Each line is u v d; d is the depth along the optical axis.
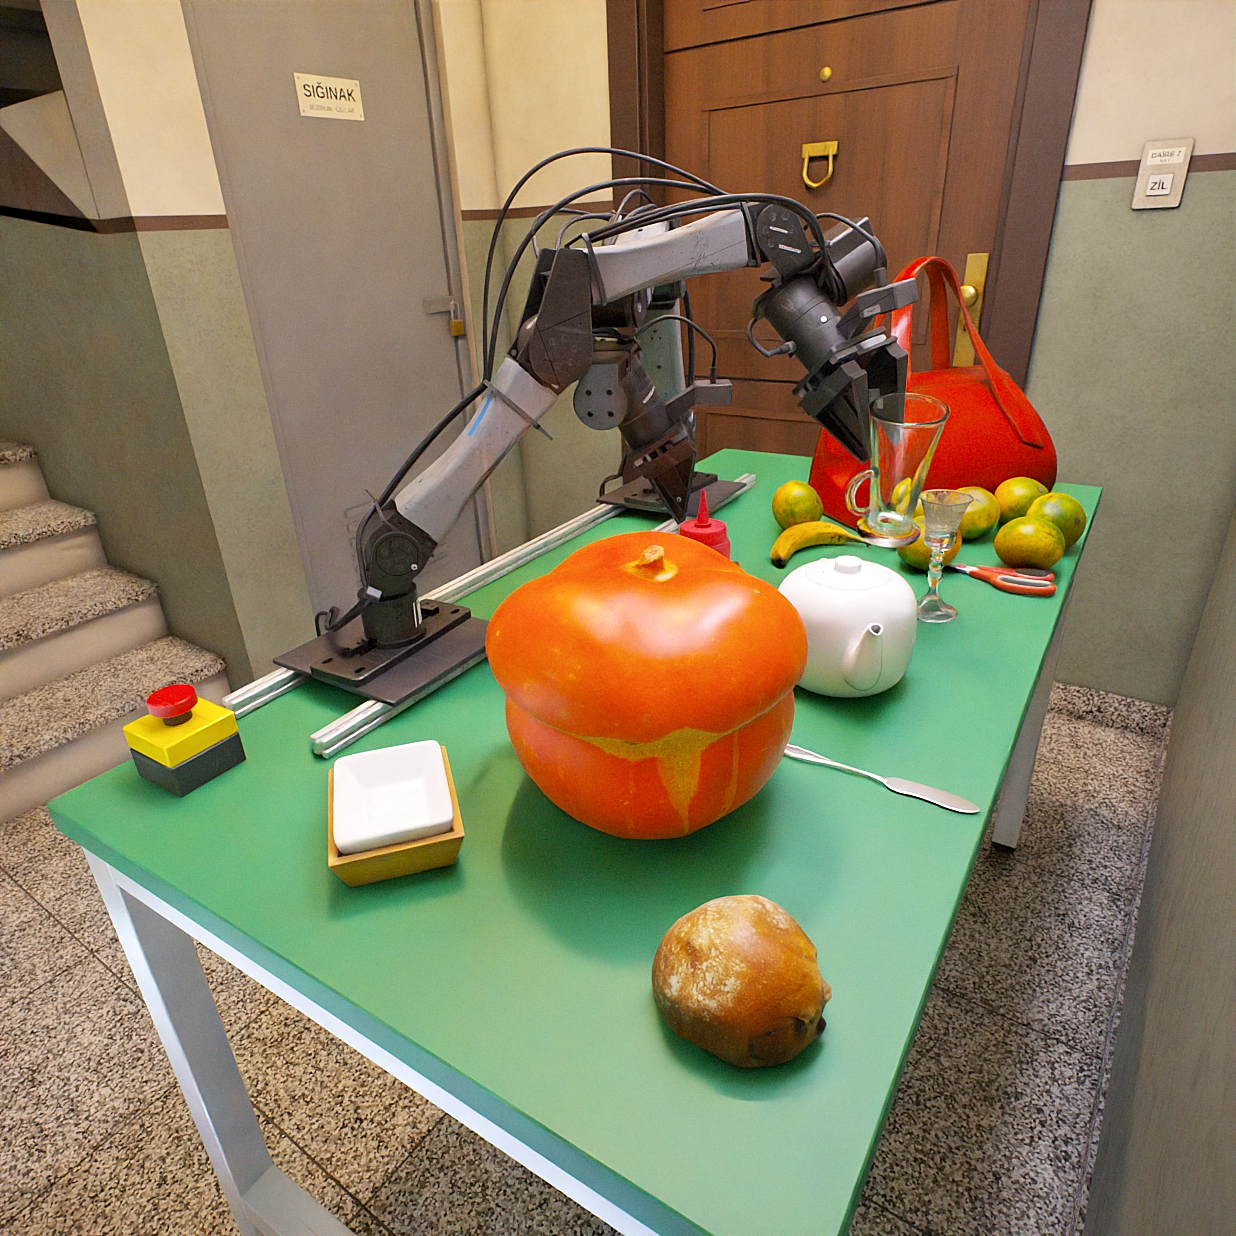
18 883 1.755
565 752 0.577
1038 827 1.761
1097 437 1.870
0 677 2.114
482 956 0.546
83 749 2.056
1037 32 1.651
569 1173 0.443
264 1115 1.260
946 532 0.923
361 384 2.364
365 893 0.604
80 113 1.720
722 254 0.818
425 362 2.537
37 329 2.211
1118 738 2.040
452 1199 1.136
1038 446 1.244
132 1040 1.389
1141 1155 0.706
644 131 2.218
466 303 2.595
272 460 2.140
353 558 2.478
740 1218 0.395
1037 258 1.795
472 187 2.481
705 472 1.586
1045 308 1.834
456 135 2.390
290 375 2.175
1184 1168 0.525
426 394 2.569
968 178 1.902
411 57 2.260
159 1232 1.115
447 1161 1.183
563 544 1.258
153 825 0.687
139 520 2.285
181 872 0.633
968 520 1.156
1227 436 1.731
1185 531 1.840
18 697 2.142
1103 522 1.928
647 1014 0.500
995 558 1.127
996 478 1.230
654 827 0.586
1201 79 1.550
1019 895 1.590
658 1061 0.471
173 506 2.134
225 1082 0.886
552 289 0.778
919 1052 1.303
